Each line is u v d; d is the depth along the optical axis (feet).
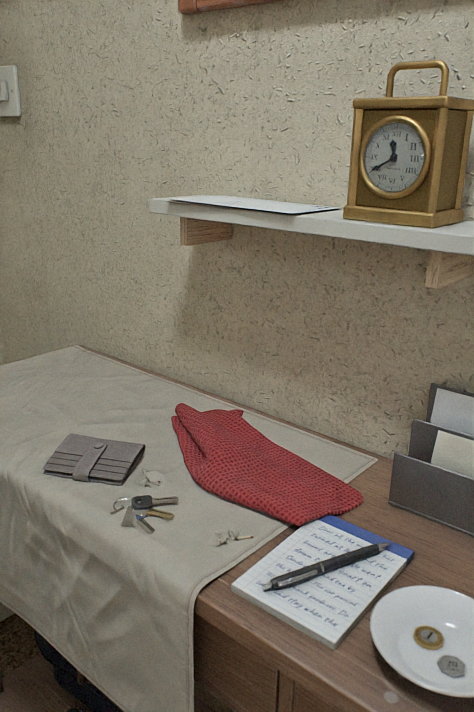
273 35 2.446
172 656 1.892
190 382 3.300
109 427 2.753
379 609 1.615
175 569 1.845
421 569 1.884
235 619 1.676
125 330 3.564
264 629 1.642
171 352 3.342
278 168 2.587
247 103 2.609
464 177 1.999
